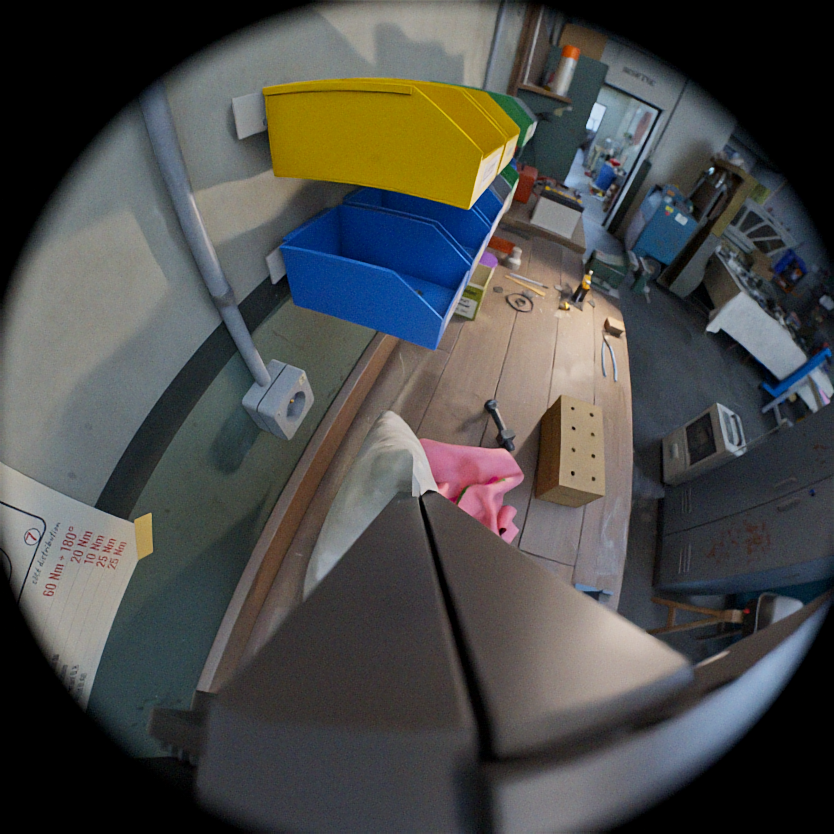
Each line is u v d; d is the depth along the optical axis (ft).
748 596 3.603
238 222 0.598
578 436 1.832
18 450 0.242
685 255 7.953
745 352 9.226
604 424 2.321
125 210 0.306
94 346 0.368
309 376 1.384
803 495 1.959
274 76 0.382
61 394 0.321
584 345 2.738
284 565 1.581
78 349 0.334
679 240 7.602
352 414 2.014
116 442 0.486
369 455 0.558
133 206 0.318
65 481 0.358
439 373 2.333
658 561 4.521
